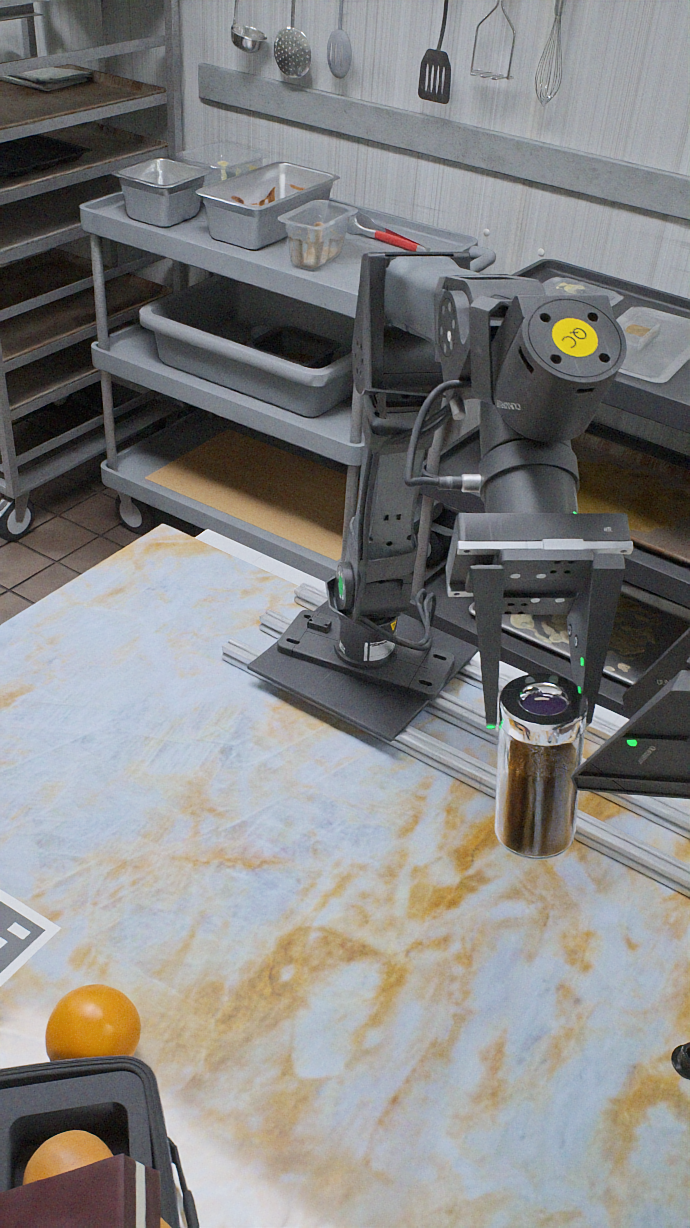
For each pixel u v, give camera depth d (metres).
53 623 1.290
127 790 1.091
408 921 0.989
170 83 2.703
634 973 0.961
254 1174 0.804
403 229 2.536
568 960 0.967
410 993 0.931
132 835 1.047
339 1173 0.809
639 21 2.096
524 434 0.655
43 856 1.020
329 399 2.479
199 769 1.120
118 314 2.894
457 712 1.184
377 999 0.925
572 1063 0.890
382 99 2.469
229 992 0.921
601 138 2.239
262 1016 0.905
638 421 2.490
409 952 0.963
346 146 2.577
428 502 2.330
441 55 2.279
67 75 2.796
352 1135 0.832
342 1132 0.833
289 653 1.227
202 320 2.746
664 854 1.044
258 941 0.962
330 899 1.003
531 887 1.028
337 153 2.599
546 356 0.610
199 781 1.107
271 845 1.048
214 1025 0.896
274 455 2.993
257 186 2.500
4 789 1.082
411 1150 0.826
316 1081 0.864
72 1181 0.654
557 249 2.404
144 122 2.879
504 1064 0.885
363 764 1.141
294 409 2.477
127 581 1.364
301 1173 0.807
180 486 2.836
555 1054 0.895
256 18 2.551
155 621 1.305
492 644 0.644
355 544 1.096
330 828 1.069
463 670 1.246
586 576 0.645
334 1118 0.841
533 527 0.641
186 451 2.982
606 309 0.631
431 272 0.825
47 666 1.229
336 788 1.112
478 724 1.175
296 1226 0.778
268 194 2.541
